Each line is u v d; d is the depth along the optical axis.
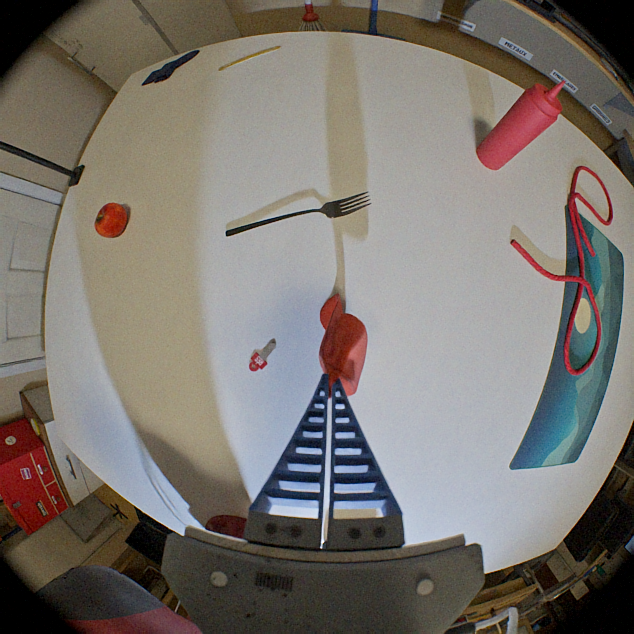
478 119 0.259
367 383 0.305
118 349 0.352
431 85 0.263
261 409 0.323
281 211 0.306
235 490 0.340
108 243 0.346
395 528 0.059
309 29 0.468
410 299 0.294
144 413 0.353
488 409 0.287
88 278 0.358
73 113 0.398
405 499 0.307
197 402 0.336
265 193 0.307
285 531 0.060
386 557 0.053
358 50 0.271
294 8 0.383
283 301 0.312
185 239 0.324
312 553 0.057
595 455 0.246
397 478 0.307
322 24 0.446
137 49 0.281
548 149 0.240
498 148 0.215
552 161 0.241
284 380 0.317
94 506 1.349
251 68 0.297
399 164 0.284
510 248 0.271
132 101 0.333
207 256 0.321
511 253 0.271
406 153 0.282
